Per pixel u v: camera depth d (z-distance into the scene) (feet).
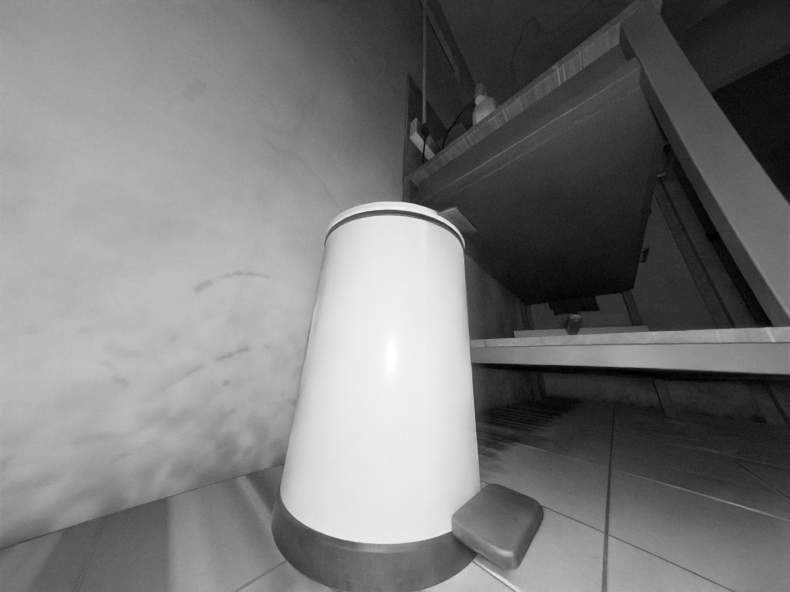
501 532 0.560
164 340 0.978
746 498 1.195
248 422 1.132
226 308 1.160
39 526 0.726
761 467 1.686
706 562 0.745
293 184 1.598
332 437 0.687
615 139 1.619
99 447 0.818
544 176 1.932
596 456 1.595
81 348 0.830
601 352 1.042
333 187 1.873
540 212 2.359
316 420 0.735
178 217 1.097
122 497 0.833
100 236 0.913
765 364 0.772
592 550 0.739
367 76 2.613
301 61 1.900
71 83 0.954
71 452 0.780
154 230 1.027
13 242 0.784
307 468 0.694
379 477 0.628
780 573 0.746
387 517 0.600
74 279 0.849
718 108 1.015
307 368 0.873
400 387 0.712
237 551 0.660
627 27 1.374
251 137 1.445
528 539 0.565
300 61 1.892
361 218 0.970
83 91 0.971
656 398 4.683
